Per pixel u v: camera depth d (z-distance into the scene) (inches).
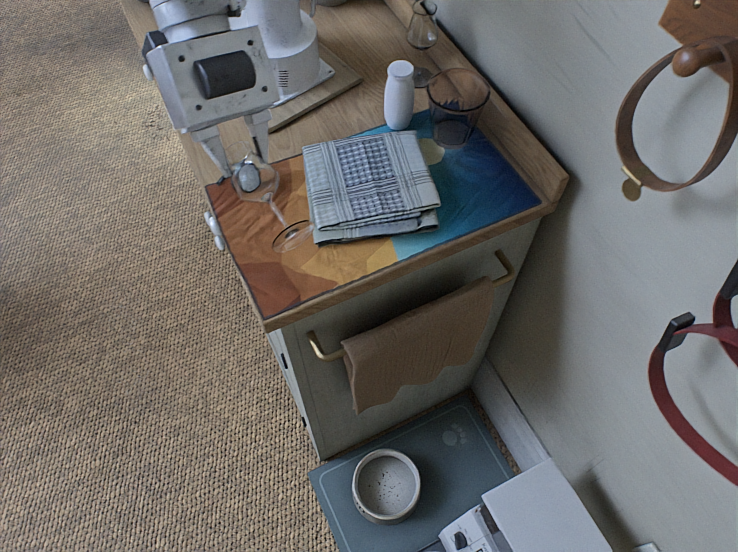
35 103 81.12
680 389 30.36
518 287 42.83
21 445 56.28
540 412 47.87
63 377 59.94
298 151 34.14
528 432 50.95
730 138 19.95
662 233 27.19
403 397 51.22
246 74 23.08
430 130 35.02
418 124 35.29
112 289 65.46
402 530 52.26
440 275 34.63
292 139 34.65
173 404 58.48
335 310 31.98
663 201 26.36
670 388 31.08
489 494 40.14
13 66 85.17
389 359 34.11
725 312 23.15
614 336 33.99
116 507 53.35
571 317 37.59
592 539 38.66
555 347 41.16
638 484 37.96
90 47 87.49
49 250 68.19
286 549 51.56
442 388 54.76
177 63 22.08
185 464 55.39
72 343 61.95
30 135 77.90
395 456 53.85
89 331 62.70
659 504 36.55
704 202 24.27
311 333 32.47
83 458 55.65
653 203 26.98
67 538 51.96
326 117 35.63
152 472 54.99
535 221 34.74
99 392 59.11
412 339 33.16
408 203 30.87
